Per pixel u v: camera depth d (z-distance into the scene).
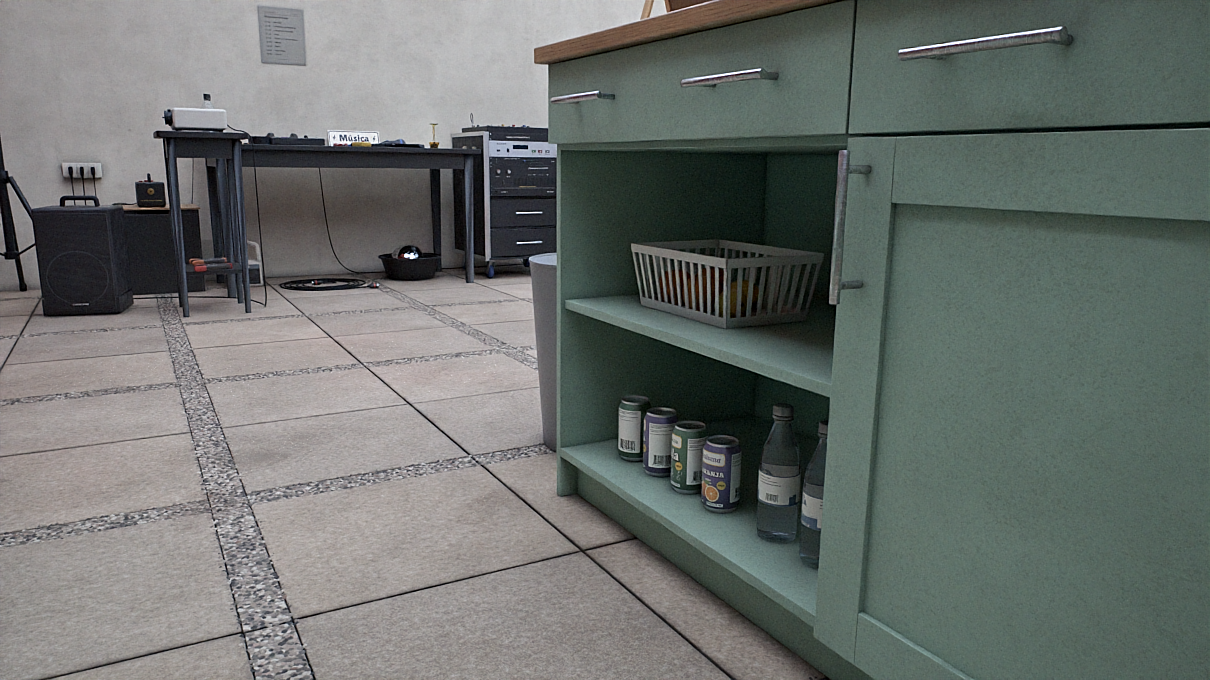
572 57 1.494
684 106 1.223
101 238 3.684
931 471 0.904
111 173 4.523
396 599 1.345
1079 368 0.751
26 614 1.287
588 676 1.150
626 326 1.482
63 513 1.655
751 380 1.969
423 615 1.299
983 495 0.850
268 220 4.954
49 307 3.677
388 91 5.157
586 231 1.681
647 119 1.311
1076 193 0.732
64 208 3.631
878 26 0.903
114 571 1.424
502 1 5.404
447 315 3.844
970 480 0.862
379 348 3.147
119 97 4.478
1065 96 0.732
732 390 1.946
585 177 1.658
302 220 5.048
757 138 1.119
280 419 2.272
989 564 0.852
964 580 0.880
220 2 4.628
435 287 4.701
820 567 1.059
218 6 4.627
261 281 4.658
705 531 1.355
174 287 4.380
